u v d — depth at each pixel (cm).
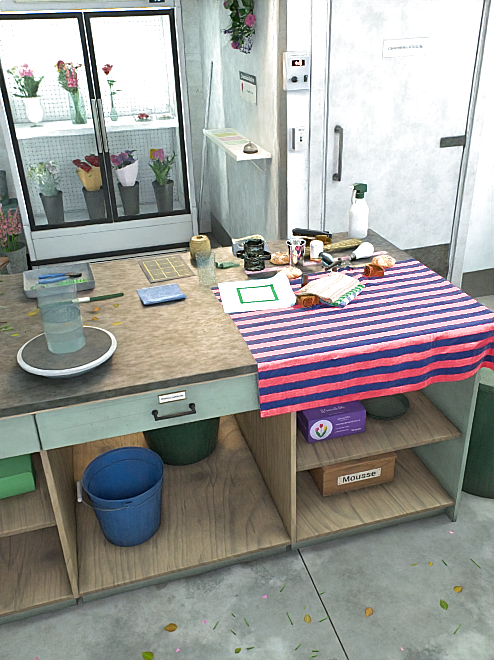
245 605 212.9
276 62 322.5
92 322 205.8
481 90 352.7
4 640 205.2
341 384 189.8
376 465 241.9
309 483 248.9
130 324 203.6
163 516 235.8
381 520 231.3
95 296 224.2
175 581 222.6
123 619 209.9
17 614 210.1
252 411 251.9
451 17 331.3
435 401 240.1
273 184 359.2
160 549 221.7
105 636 204.7
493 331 197.0
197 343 190.6
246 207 426.4
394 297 214.6
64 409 171.9
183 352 186.0
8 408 163.8
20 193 432.9
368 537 237.5
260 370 179.4
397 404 241.3
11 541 227.9
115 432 179.8
